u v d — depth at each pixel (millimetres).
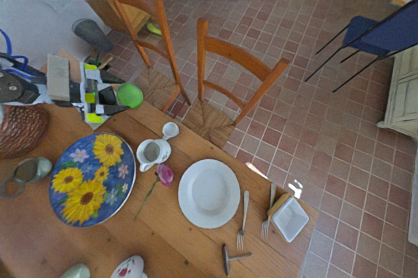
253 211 415
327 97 1318
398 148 1160
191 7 1740
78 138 504
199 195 429
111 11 1278
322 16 1611
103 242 407
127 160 441
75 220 391
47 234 419
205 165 438
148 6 519
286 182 1120
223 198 424
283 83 1380
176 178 451
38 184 463
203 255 389
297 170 1143
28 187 461
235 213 415
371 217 1028
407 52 1238
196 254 390
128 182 417
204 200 425
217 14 1688
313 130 1235
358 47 999
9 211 442
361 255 967
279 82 1385
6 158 461
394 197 1059
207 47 484
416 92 1037
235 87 1389
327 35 1529
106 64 1463
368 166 1129
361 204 1054
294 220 377
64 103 248
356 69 1392
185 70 1472
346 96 1313
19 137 445
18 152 464
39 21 1144
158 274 380
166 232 408
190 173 432
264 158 1181
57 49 1322
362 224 1017
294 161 1164
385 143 1176
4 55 187
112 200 412
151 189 402
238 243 394
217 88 669
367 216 1031
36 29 1148
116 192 421
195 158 467
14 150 454
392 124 1089
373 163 1135
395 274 929
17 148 453
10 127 421
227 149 1216
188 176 430
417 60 1132
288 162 1164
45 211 438
